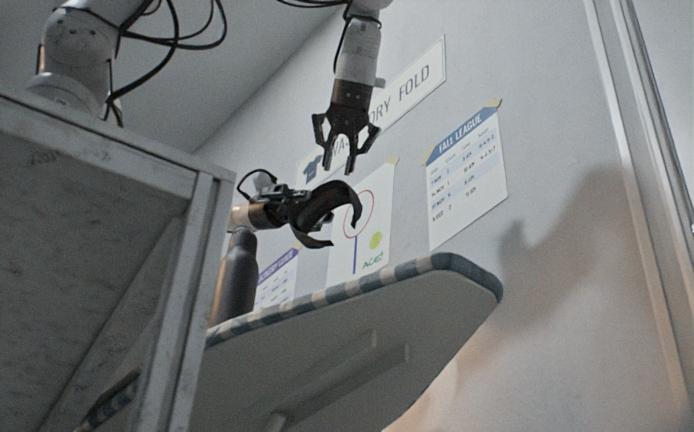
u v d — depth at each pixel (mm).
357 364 1221
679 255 1177
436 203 1745
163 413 684
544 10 1772
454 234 1643
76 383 1091
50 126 783
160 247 893
